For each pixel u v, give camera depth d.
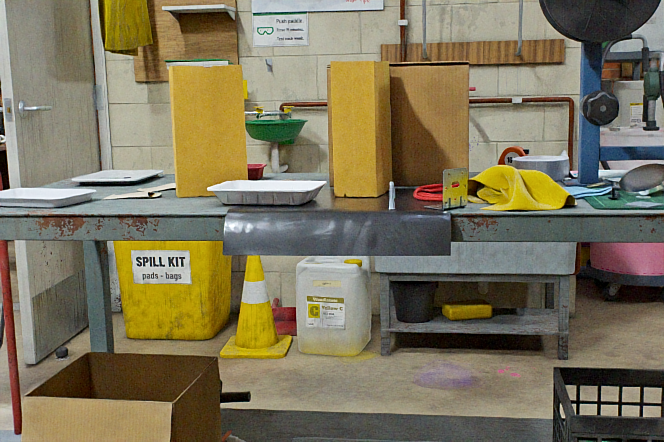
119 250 3.650
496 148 3.824
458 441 2.157
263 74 3.914
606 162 3.984
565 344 3.322
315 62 3.872
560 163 1.963
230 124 1.830
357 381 3.144
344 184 1.774
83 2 3.898
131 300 3.692
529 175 1.627
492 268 3.292
